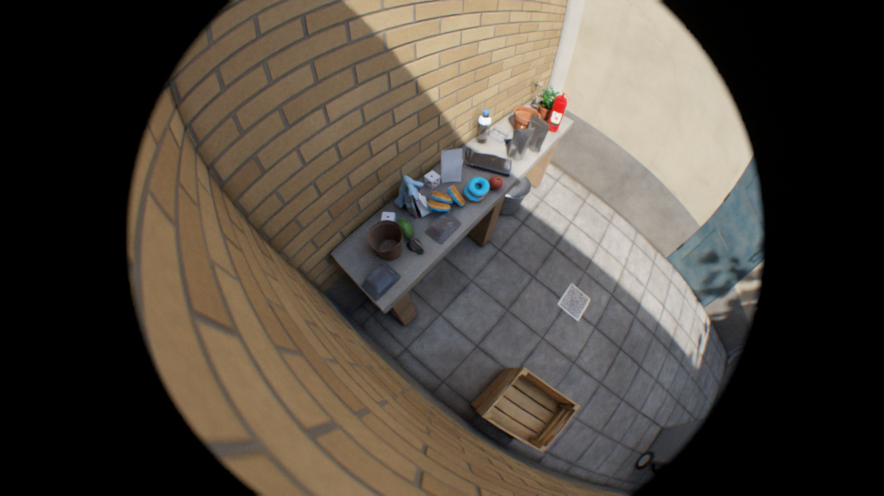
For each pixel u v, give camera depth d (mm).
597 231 1927
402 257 1041
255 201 596
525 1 801
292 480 68
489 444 861
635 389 1275
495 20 807
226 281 230
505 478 394
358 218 1068
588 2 867
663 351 1391
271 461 72
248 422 89
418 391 1002
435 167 1272
